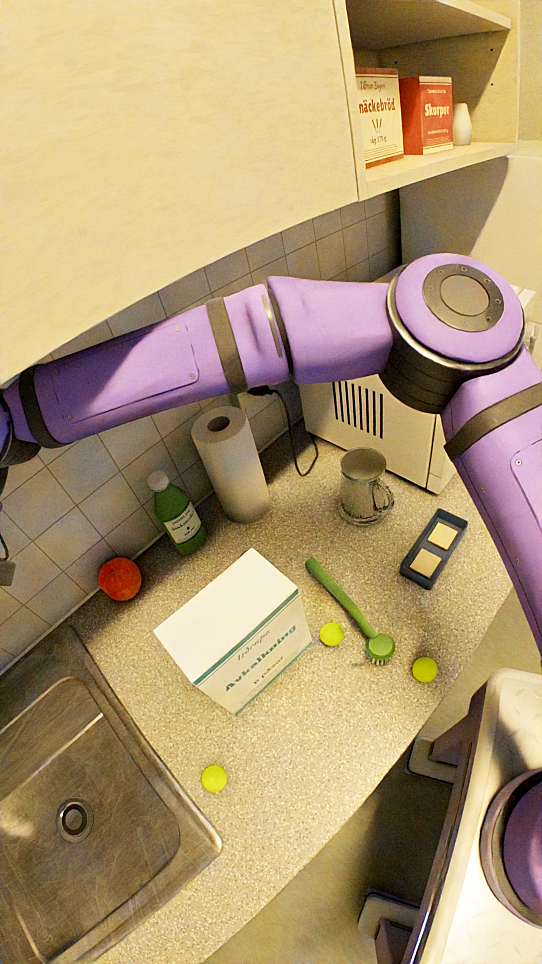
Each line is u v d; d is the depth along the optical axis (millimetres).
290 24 222
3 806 644
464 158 468
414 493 773
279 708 559
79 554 716
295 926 857
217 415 711
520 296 716
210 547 798
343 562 708
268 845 430
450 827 407
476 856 337
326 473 864
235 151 257
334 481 843
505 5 398
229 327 291
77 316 242
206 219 271
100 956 346
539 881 233
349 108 301
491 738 425
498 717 439
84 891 521
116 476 703
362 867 942
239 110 240
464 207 758
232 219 285
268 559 749
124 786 652
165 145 222
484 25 409
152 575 781
